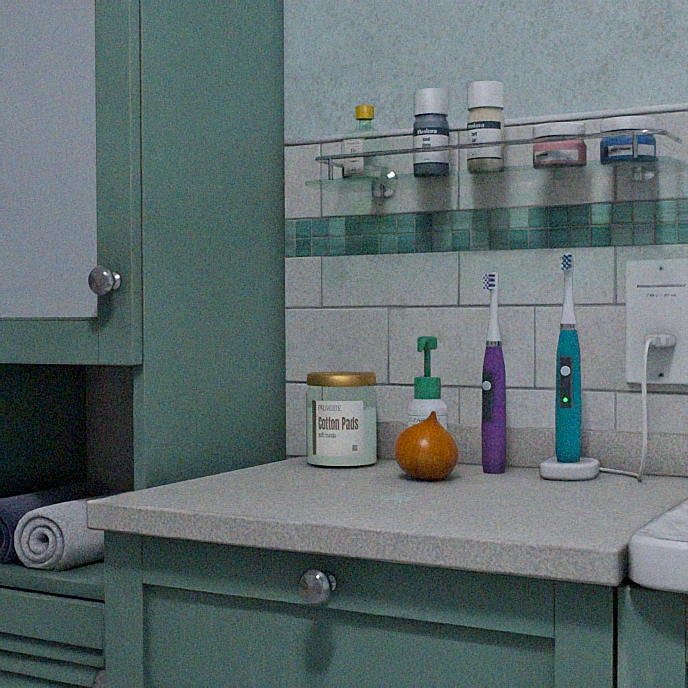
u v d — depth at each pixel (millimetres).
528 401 1435
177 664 1168
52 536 1449
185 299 1398
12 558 1493
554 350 1417
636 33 1367
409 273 1509
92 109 1343
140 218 1323
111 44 1317
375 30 1533
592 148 1388
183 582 1152
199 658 1154
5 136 1410
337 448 1420
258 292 1539
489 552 970
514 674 993
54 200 1374
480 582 998
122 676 1192
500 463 1369
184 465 1398
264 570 1105
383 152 1396
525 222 1431
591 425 1397
